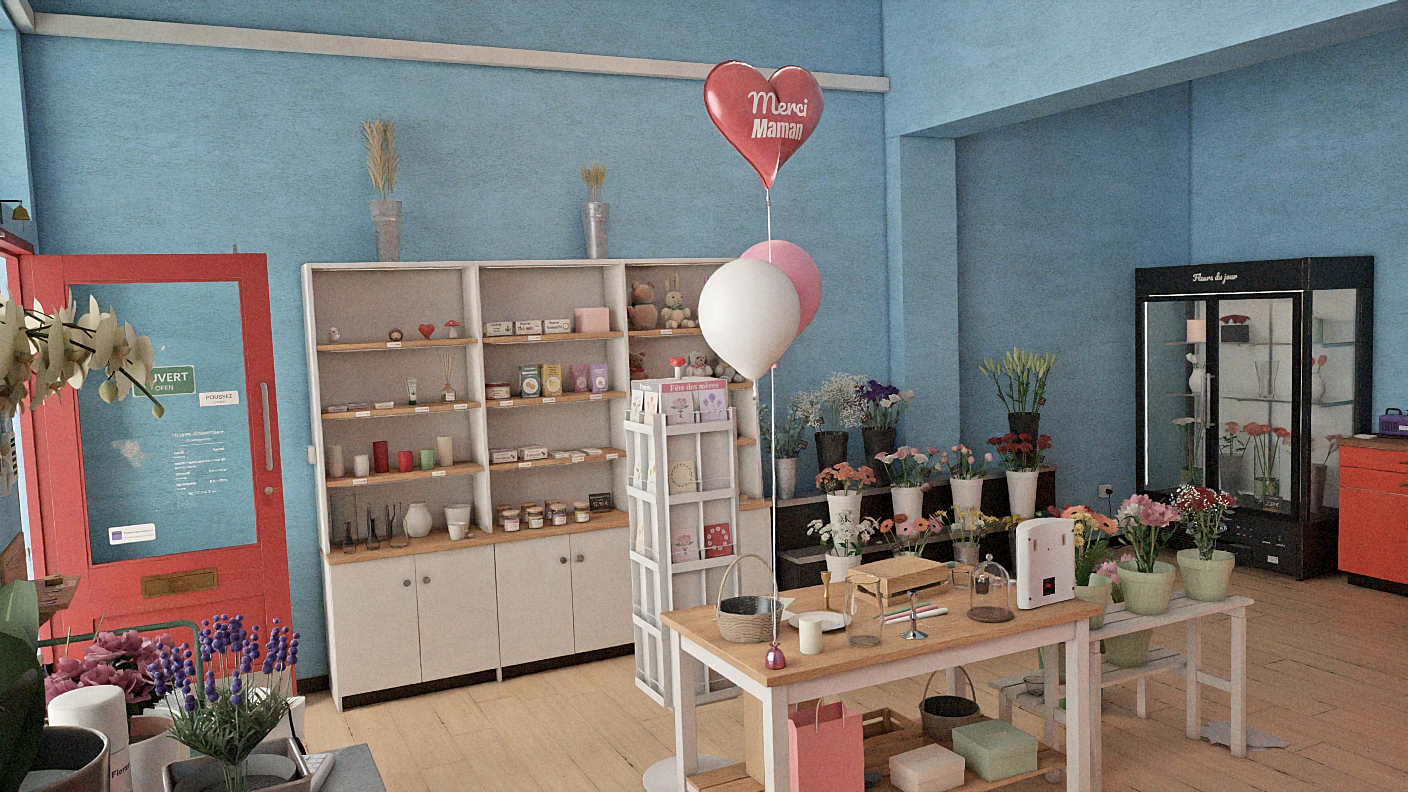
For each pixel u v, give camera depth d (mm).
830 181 6308
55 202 4571
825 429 6393
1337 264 6356
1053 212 7102
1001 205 6900
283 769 1155
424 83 5231
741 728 4522
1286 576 6581
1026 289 7035
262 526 4811
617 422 5647
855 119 6362
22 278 4373
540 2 5466
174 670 1036
